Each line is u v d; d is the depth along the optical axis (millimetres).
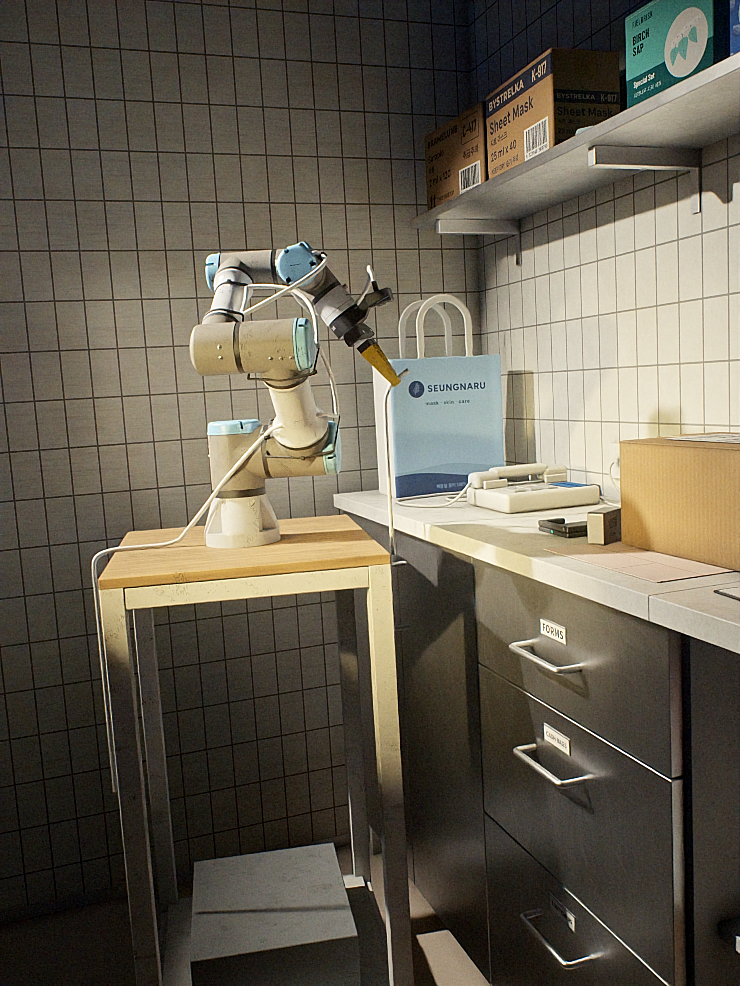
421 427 1972
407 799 1881
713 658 1013
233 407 2077
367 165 2128
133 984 1782
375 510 1840
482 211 1908
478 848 1556
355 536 1524
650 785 1062
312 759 2226
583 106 1556
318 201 2097
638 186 1627
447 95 2177
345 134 2103
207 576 1309
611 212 1710
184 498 2060
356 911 1728
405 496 1977
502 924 1492
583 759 1200
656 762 1047
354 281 2144
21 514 1946
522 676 1342
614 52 1563
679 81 1297
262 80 2028
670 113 1255
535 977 1395
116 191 1948
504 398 2182
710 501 1110
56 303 1929
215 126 2004
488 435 2023
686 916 1053
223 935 1506
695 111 1252
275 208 2065
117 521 2015
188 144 1988
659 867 1061
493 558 1352
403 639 1813
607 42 1672
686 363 1549
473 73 2176
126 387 1994
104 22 1907
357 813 1834
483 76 2131
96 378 1971
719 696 1021
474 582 1470
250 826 2189
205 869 1718
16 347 1911
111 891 2089
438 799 1713
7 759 1985
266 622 2153
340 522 1691
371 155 2129
